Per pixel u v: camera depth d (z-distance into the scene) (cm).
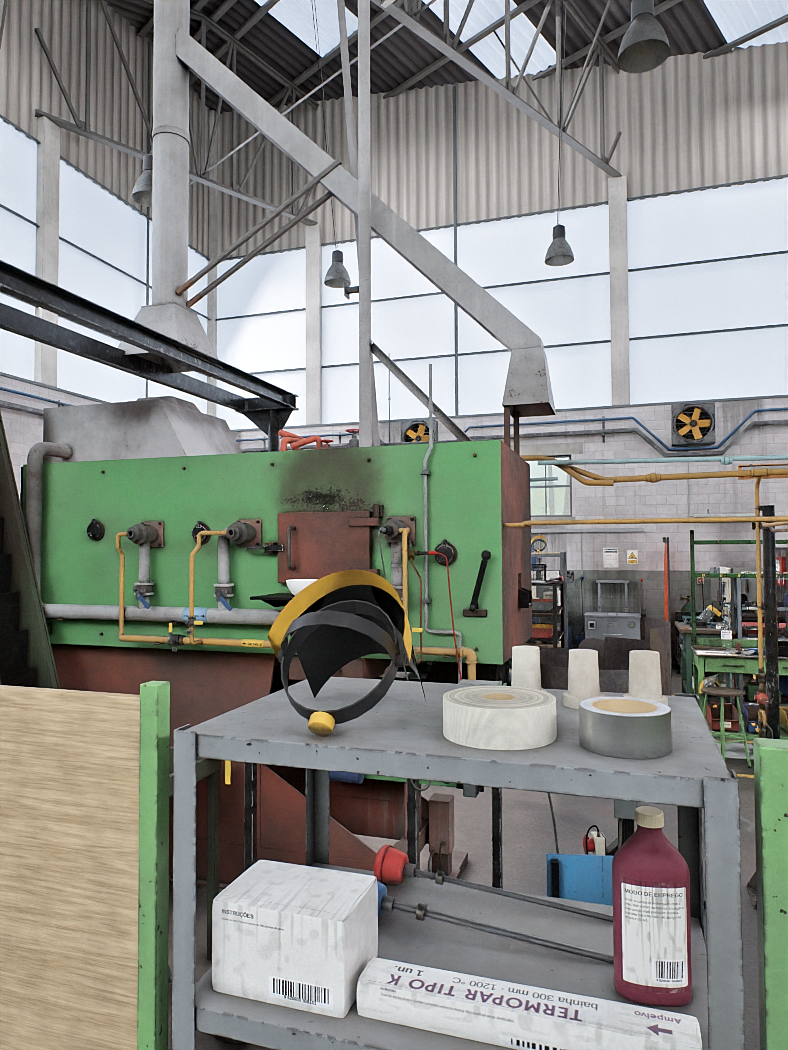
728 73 1085.8
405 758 86.1
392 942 108.9
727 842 74.5
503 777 82.4
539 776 81.1
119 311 1109.9
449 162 1219.5
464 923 110.1
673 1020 84.1
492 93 1201.2
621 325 1110.2
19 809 105.5
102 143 1020.8
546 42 1118.4
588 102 1151.3
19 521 357.1
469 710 88.5
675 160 1104.9
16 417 902.6
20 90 932.4
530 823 465.6
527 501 375.6
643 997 93.5
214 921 97.4
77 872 101.9
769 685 364.8
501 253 1186.2
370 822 399.9
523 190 1179.6
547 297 1160.2
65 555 364.4
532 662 113.5
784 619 974.1
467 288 349.6
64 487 366.0
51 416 390.2
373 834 399.2
